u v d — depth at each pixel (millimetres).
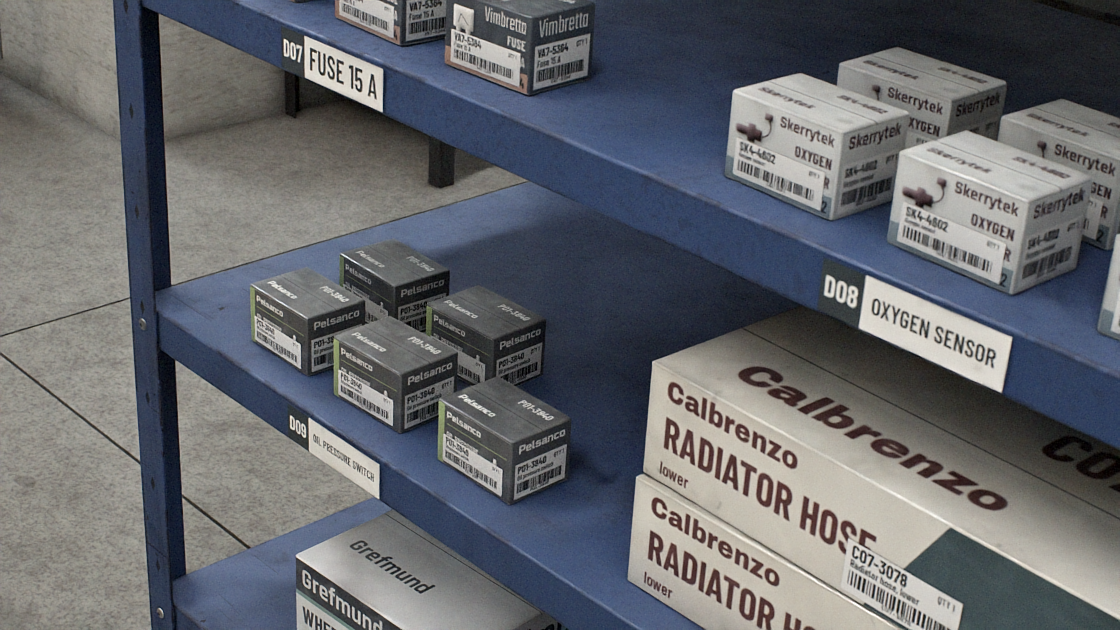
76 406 2457
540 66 942
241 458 2355
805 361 944
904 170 770
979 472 847
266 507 2250
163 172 1267
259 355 1215
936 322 742
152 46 1222
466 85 957
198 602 1387
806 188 813
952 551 806
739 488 908
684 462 936
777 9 1127
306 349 1181
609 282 1355
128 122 1218
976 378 735
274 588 1410
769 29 1085
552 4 948
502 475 1053
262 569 1433
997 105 869
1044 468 853
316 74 1034
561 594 996
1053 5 1194
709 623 949
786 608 901
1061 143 798
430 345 1144
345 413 1148
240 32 1086
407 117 982
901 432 879
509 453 1042
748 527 910
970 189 745
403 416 1122
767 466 887
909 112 858
